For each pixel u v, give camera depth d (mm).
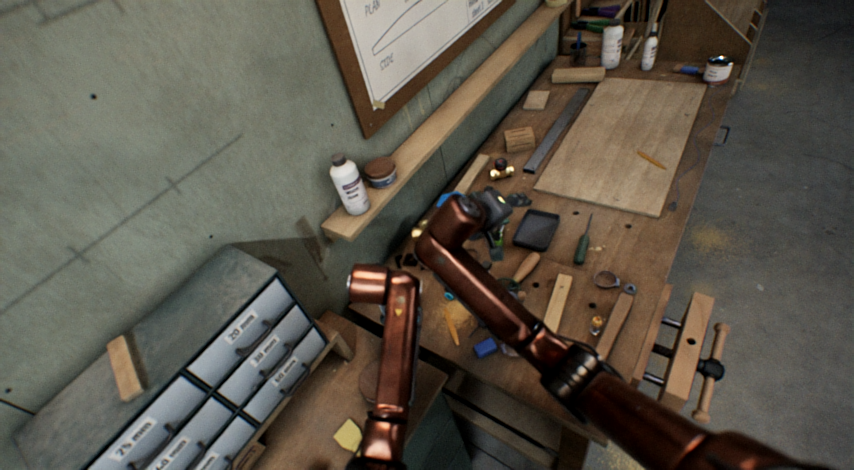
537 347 687
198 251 841
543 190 1417
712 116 1503
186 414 715
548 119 1719
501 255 778
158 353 709
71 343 701
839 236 1932
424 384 992
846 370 1554
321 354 971
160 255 781
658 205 1259
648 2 2867
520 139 1577
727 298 1847
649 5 2909
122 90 656
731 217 2139
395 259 1347
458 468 1366
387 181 1133
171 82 710
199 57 735
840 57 2839
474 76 1486
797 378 1572
